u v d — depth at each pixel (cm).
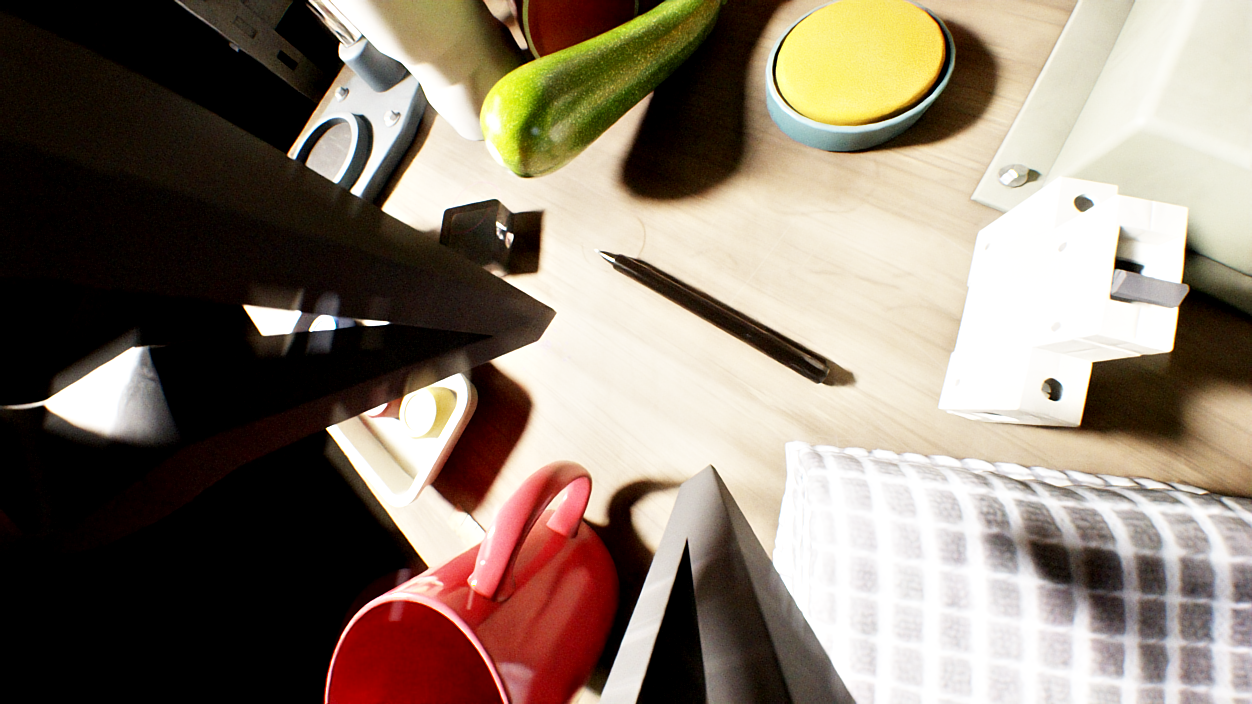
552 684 10.3
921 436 14.6
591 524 18.6
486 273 6.1
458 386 20.0
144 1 58.8
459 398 19.8
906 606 8.7
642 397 19.0
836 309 16.7
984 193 15.2
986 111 16.0
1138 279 8.1
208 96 90.5
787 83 17.2
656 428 18.4
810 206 18.0
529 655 10.1
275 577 133.6
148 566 97.5
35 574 99.8
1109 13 14.5
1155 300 8.0
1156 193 11.4
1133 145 10.8
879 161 17.3
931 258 15.8
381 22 17.9
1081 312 9.1
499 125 16.0
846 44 16.4
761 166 19.3
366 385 5.0
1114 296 8.9
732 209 19.4
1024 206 12.6
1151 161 10.8
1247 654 6.4
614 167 22.5
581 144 18.3
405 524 22.5
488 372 22.6
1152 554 7.3
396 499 19.9
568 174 23.6
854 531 9.5
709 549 5.1
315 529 131.0
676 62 20.3
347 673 11.2
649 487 18.0
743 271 18.5
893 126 15.8
